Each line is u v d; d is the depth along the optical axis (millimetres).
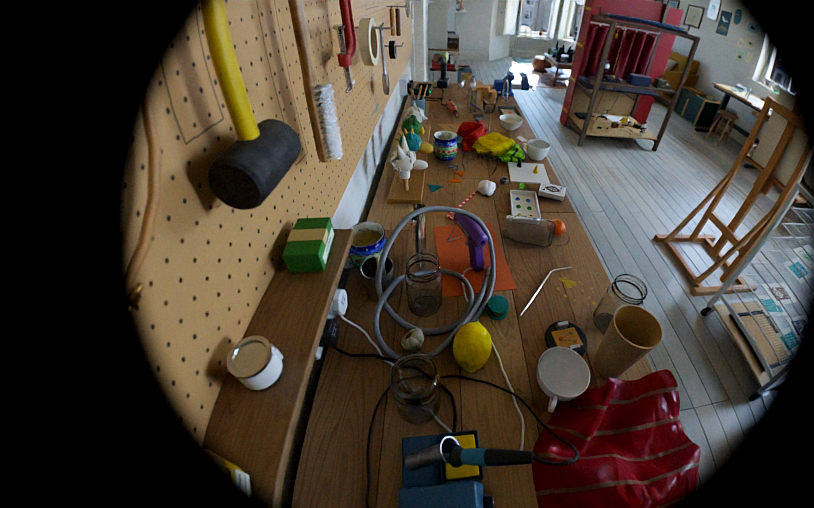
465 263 803
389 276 660
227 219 309
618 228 2416
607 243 2268
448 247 845
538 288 748
